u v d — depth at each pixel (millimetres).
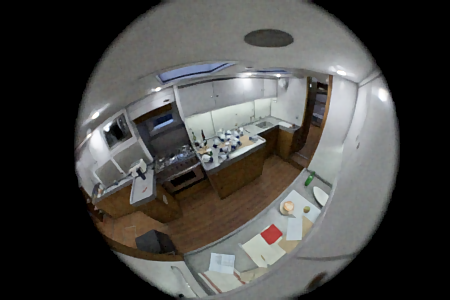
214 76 1279
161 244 710
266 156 2623
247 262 410
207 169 1257
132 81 236
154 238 723
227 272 327
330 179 802
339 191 223
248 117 2321
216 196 1879
